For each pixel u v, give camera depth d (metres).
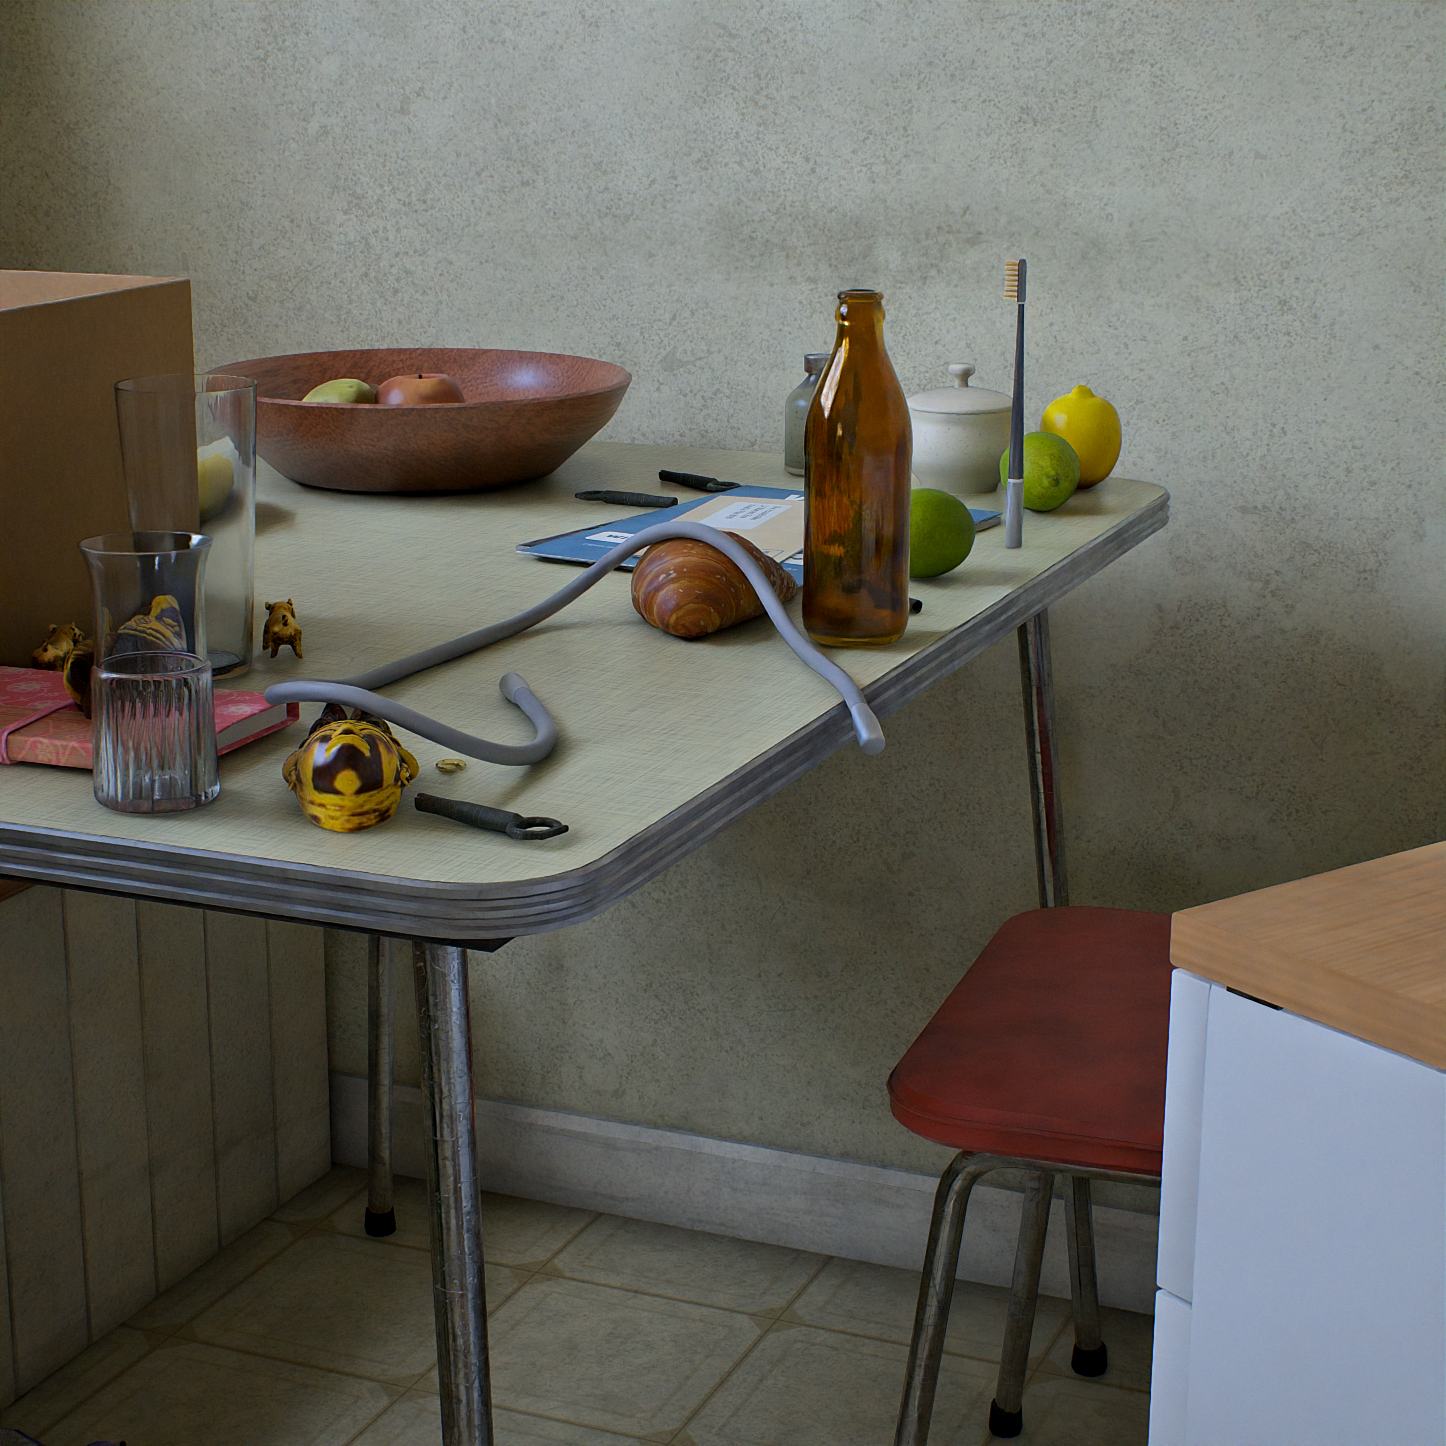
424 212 2.425
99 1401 2.232
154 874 1.207
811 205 2.284
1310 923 0.970
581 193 2.362
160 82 2.497
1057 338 2.230
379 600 1.690
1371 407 2.146
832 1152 2.487
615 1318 2.375
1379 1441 0.940
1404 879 1.019
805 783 2.411
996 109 2.205
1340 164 2.112
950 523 1.733
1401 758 2.201
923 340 2.274
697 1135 2.531
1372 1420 0.941
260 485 2.081
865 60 2.238
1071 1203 2.236
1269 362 2.168
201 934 2.412
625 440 2.401
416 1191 2.625
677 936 2.497
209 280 2.526
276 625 1.531
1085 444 2.044
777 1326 2.362
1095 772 2.304
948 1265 1.749
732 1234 2.531
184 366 1.634
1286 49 2.107
